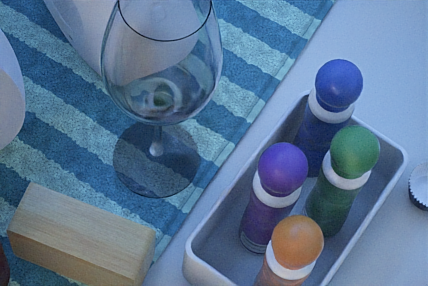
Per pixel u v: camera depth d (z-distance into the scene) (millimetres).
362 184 694
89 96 818
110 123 816
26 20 850
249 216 729
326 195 715
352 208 800
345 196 704
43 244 707
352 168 663
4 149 800
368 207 801
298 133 770
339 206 726
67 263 726
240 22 867
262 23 869
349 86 680
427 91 857
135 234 713
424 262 789
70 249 705
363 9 888
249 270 772
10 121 738
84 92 819
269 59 854
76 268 728
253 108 832
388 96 852
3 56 692
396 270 785
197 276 738
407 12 890
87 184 792
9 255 762
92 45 772
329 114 710
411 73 863
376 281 780
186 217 791
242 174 745
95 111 817
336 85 680
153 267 771
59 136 808
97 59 786
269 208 687
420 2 896
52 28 851
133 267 703
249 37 862
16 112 729
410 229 801
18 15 852
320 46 868
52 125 812
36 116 814
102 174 797
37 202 718
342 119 713
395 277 782
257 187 683
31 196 720
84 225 713
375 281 780
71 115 817
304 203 781
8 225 712
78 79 822
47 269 760
